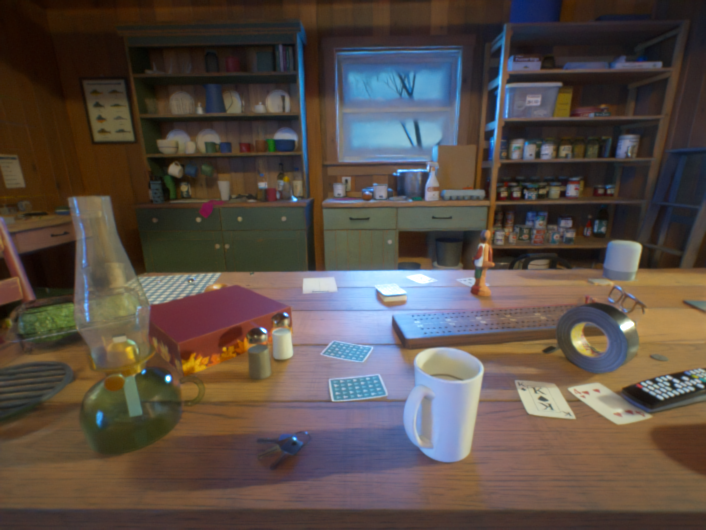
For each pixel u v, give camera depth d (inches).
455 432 16.02
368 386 22.58
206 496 15.08
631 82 107.54
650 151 106.36
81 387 22.96
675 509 14.24
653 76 100.82
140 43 99.40
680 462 16.49
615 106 112.57
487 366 24.76
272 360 25.93
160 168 115.46
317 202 122.14
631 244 41.95
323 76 111.35
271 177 119.42
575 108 112.88
